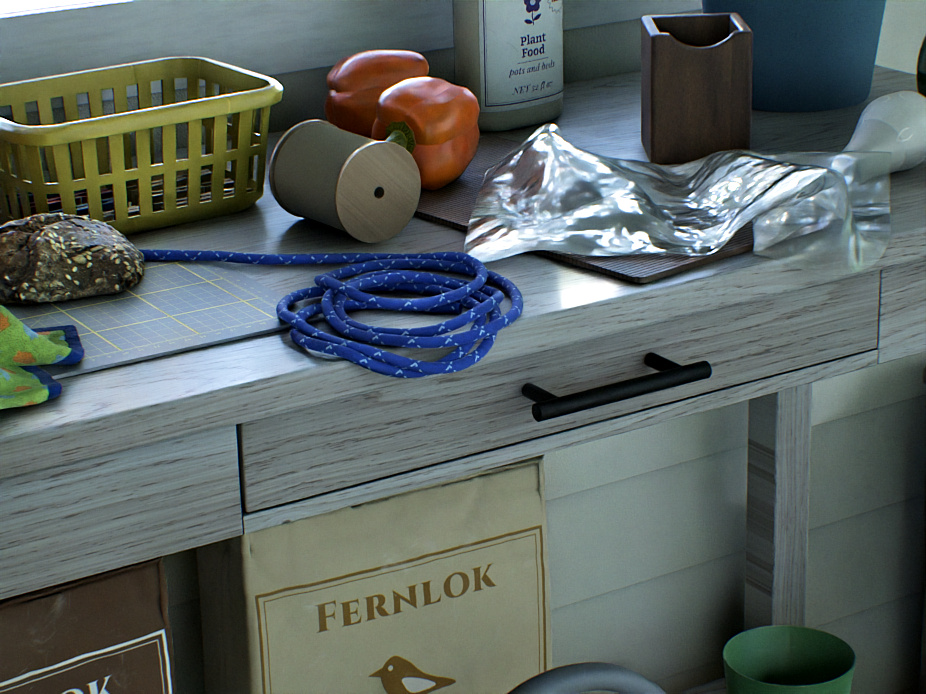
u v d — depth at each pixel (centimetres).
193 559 187.7
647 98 166.9
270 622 163.4
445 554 169.3
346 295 133.4
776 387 150.3
